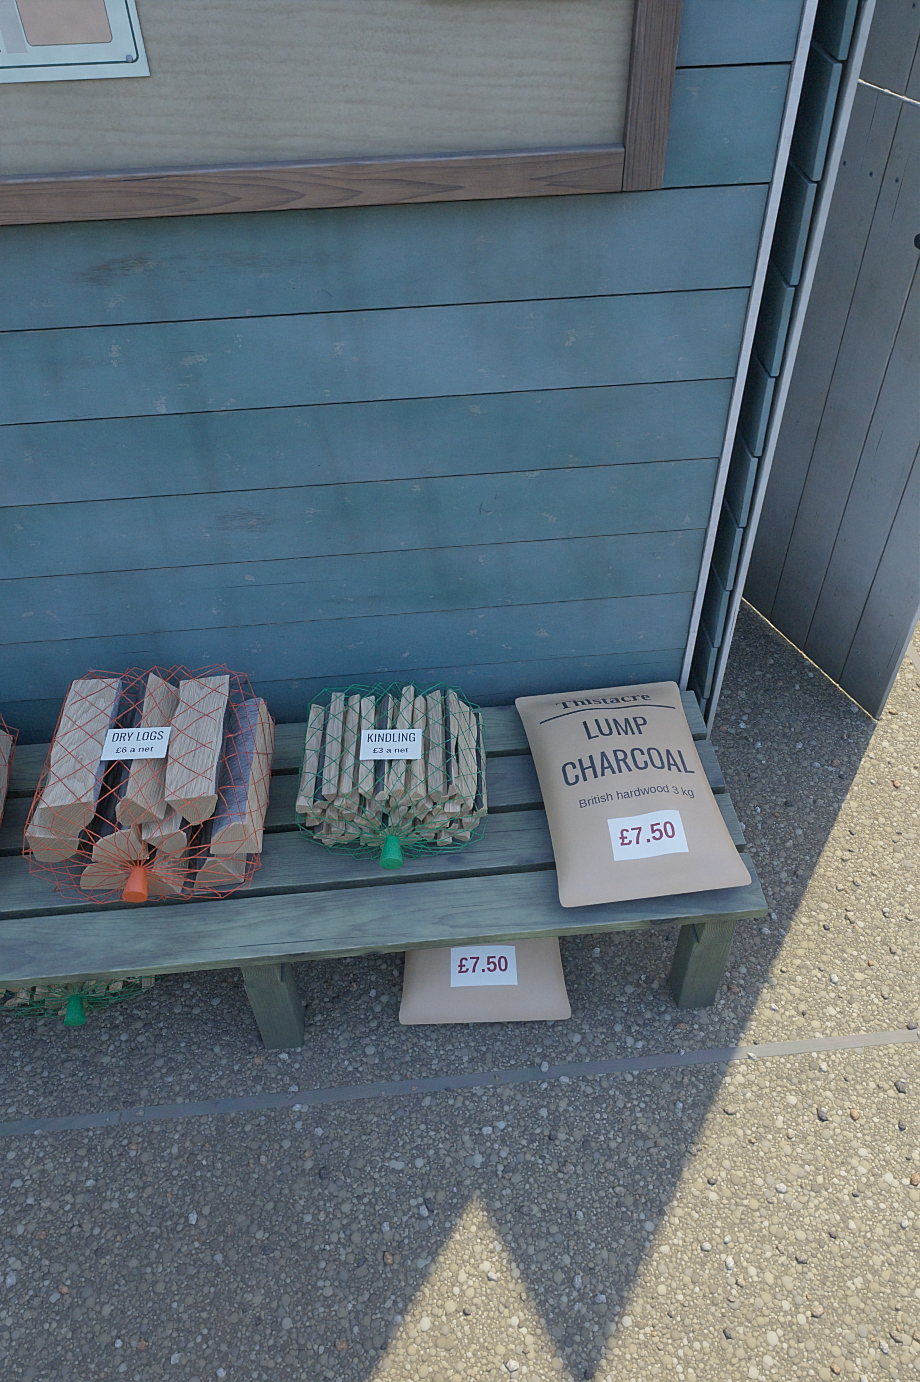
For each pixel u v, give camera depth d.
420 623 1.610
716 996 1.687
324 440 1.363
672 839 1.449
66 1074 1.613
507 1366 1.332
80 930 1.447
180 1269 1.420
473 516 1.473
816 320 1.852
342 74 1.044
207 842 1.473
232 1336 1.363
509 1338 1.357
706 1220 1.453
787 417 2.007
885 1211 1.457
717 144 1.145
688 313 1.286
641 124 1.090
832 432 1.911
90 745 1.408
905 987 1.693
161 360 1.263
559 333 1.288
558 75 1.064
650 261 1.232
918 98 1.518
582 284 1.244
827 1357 1.337
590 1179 1.493
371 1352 1.348
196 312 1.222
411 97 1.065
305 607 1.562
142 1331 1.369
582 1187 1.486
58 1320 1.380
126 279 1.188
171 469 1.371
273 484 1.401
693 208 1.194
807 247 1.243
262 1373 1.334
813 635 2.166
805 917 1.786
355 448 1.375
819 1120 1.546
